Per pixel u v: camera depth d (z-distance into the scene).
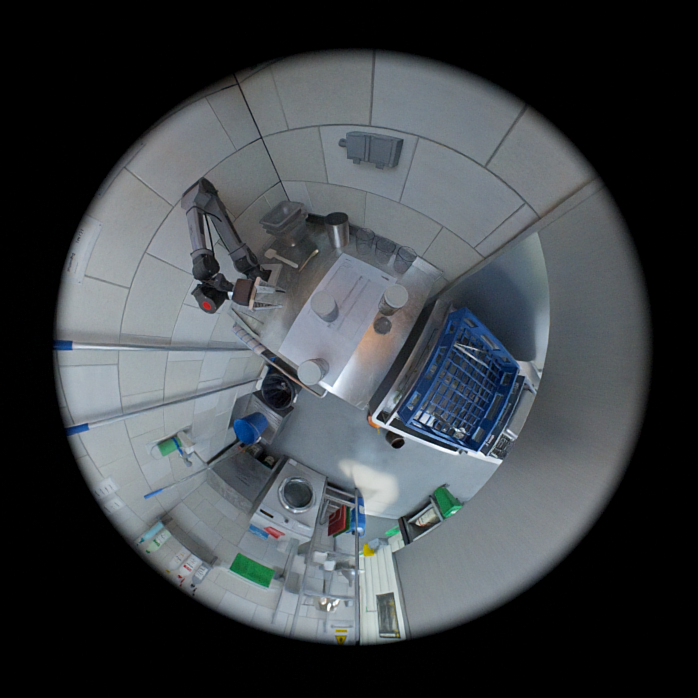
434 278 0.475
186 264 0.216
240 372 0.814
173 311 0.241
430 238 0.333
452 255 0.338
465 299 0.404
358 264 0.486
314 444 1.317
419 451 1.295
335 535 0.688
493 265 0.217
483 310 0.377
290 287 0.487
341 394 0.469
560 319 0.052
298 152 0.160
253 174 0.189
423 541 0.053
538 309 0.182
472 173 0.090
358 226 0.433
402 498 1.258
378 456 1.302
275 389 1.190
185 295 0.266
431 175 0.146
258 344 0.508
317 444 1.317
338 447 1.313
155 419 0.204
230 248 0.277
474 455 0.444
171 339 0.266
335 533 0.715
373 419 0.483
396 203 0.273
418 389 0.418
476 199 0.137
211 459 0.666
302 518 0.625
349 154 0.142
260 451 1.241
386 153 0.120
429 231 0.310
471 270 0.302
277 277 0.483
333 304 0.351
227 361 0.644
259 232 0.407
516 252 0.142
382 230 0.411
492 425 0.357
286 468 1.108
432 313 0.496
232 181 0.158
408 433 0.488
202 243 0.155
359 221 0.414
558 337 0.053
